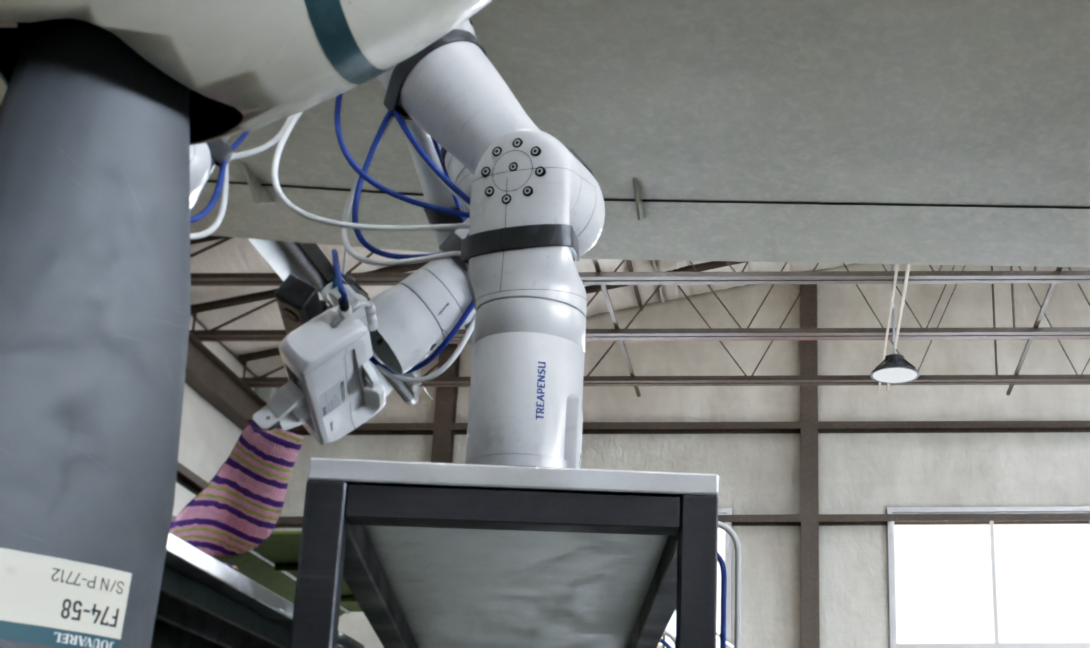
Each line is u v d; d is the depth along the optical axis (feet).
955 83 9.052
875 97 9.221
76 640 2.329
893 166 10.108
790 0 8.254
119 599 2.406
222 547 4.575
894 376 38.441
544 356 4.020
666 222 11.052
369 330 4.628
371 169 10.303
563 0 8.287
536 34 8.614
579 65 8.924
